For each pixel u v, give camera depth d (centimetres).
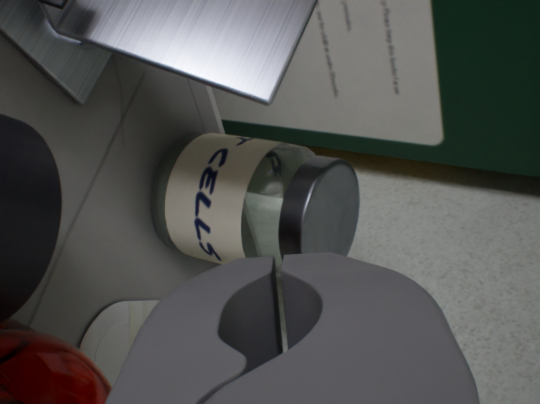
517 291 44.3
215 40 26.4
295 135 58.7
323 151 62.7
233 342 15.2
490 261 47.0
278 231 33.6
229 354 12.3
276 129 59.4
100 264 35.5
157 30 26.6
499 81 44.9
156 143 37.6
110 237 35.8
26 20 28.6
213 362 12.1
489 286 45.2
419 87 48.6
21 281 21.7
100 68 32.6
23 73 29.5
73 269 33.9
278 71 25.8
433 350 11.8
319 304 14.8
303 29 26.6
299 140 58.9
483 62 44.6
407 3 44.5
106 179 34.8
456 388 10.7
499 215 50.5
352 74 50.9
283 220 33.4
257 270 17.5
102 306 36.1
